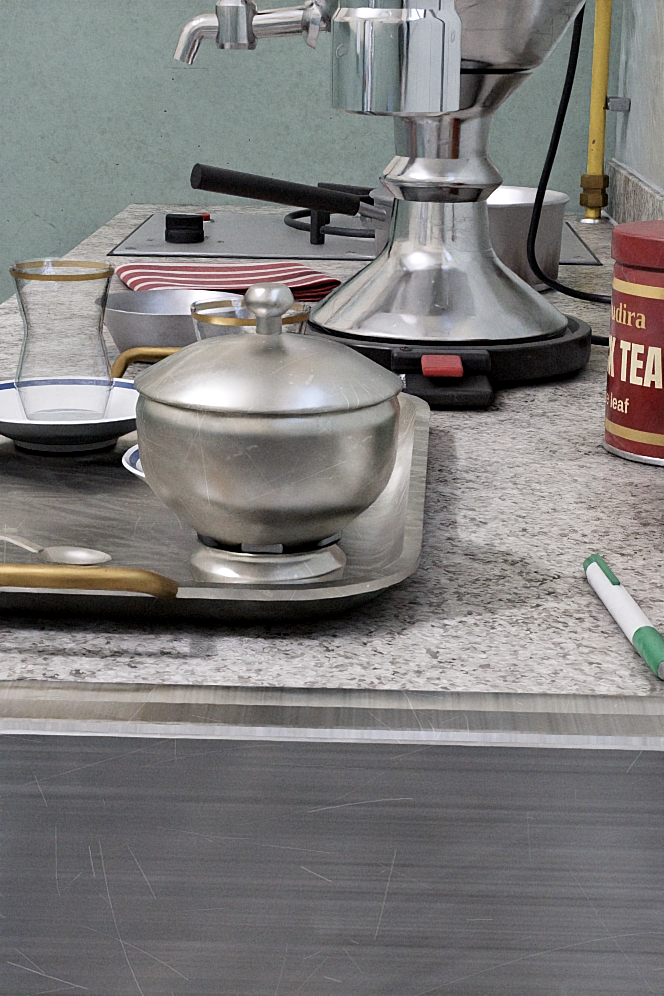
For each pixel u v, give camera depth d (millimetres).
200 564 726
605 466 949
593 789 592
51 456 942
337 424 684
